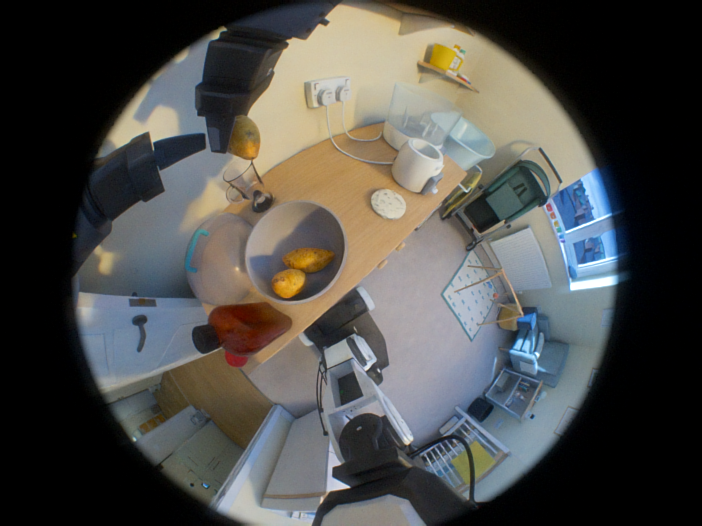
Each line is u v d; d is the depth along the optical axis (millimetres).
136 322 109
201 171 203
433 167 256
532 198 407
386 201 337
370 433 167
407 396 1010
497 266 1202
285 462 366
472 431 515
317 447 463
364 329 959
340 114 331
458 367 1057
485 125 414
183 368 911
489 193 724
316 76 158
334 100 231
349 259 326
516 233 735
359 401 256
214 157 204
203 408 819
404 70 185
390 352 1092
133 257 128
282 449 505
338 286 316
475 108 360
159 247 210
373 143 399
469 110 412
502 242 942
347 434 184
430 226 1287
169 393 742
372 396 263
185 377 886
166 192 151
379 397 246
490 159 602
